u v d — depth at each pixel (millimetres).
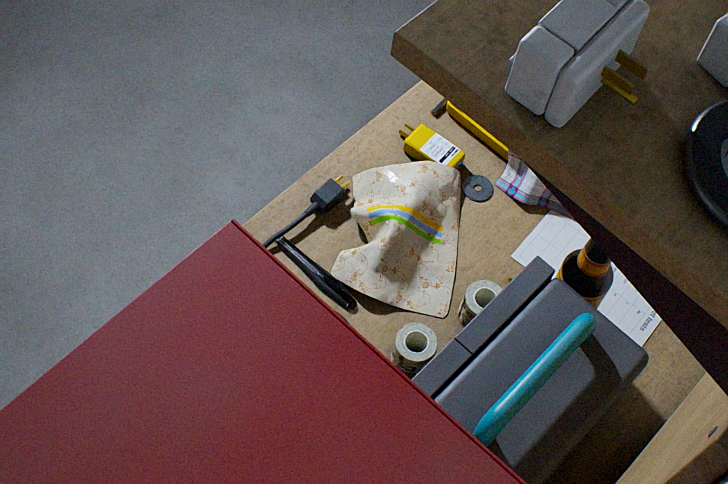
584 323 1036
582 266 1121
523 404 995
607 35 453
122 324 631
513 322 1083
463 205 1348
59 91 2479
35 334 2160
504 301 1092
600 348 1074
